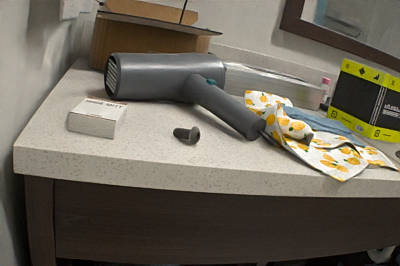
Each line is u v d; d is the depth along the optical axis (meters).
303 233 0.425
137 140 0.336
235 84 0.659
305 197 0.397
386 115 0.582
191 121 0.437
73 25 0.669
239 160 0.346
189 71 0.475
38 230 0.323
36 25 0.347
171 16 0.737
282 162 0.368
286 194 0.354
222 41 0.814
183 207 0.358
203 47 0.642
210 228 0.380
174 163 0.305
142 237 0.363
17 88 0.316
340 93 0.647
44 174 0.279
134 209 0.345
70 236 0.341
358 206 0.435
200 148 0.354
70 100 0.411
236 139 0.409
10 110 0.300
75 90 0.460
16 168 0.269
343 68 0.637
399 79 0.555
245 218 0.386
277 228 0.407
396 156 0.521
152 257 0.379
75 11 0.359
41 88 0.447
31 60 0.358
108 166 0.291
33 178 0.298
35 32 0.349
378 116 0.576
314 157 0.397
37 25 0.352
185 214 0.363
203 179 0.319
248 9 0.793
